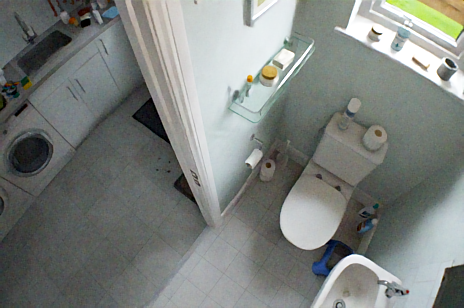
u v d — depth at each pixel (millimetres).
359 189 1855
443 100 927
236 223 1941
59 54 1679
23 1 1576
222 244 1869
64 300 1668
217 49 676
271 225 1920
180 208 2017
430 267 816
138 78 2509
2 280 1717
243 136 1297
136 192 2095
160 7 417
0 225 1805
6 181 1712
